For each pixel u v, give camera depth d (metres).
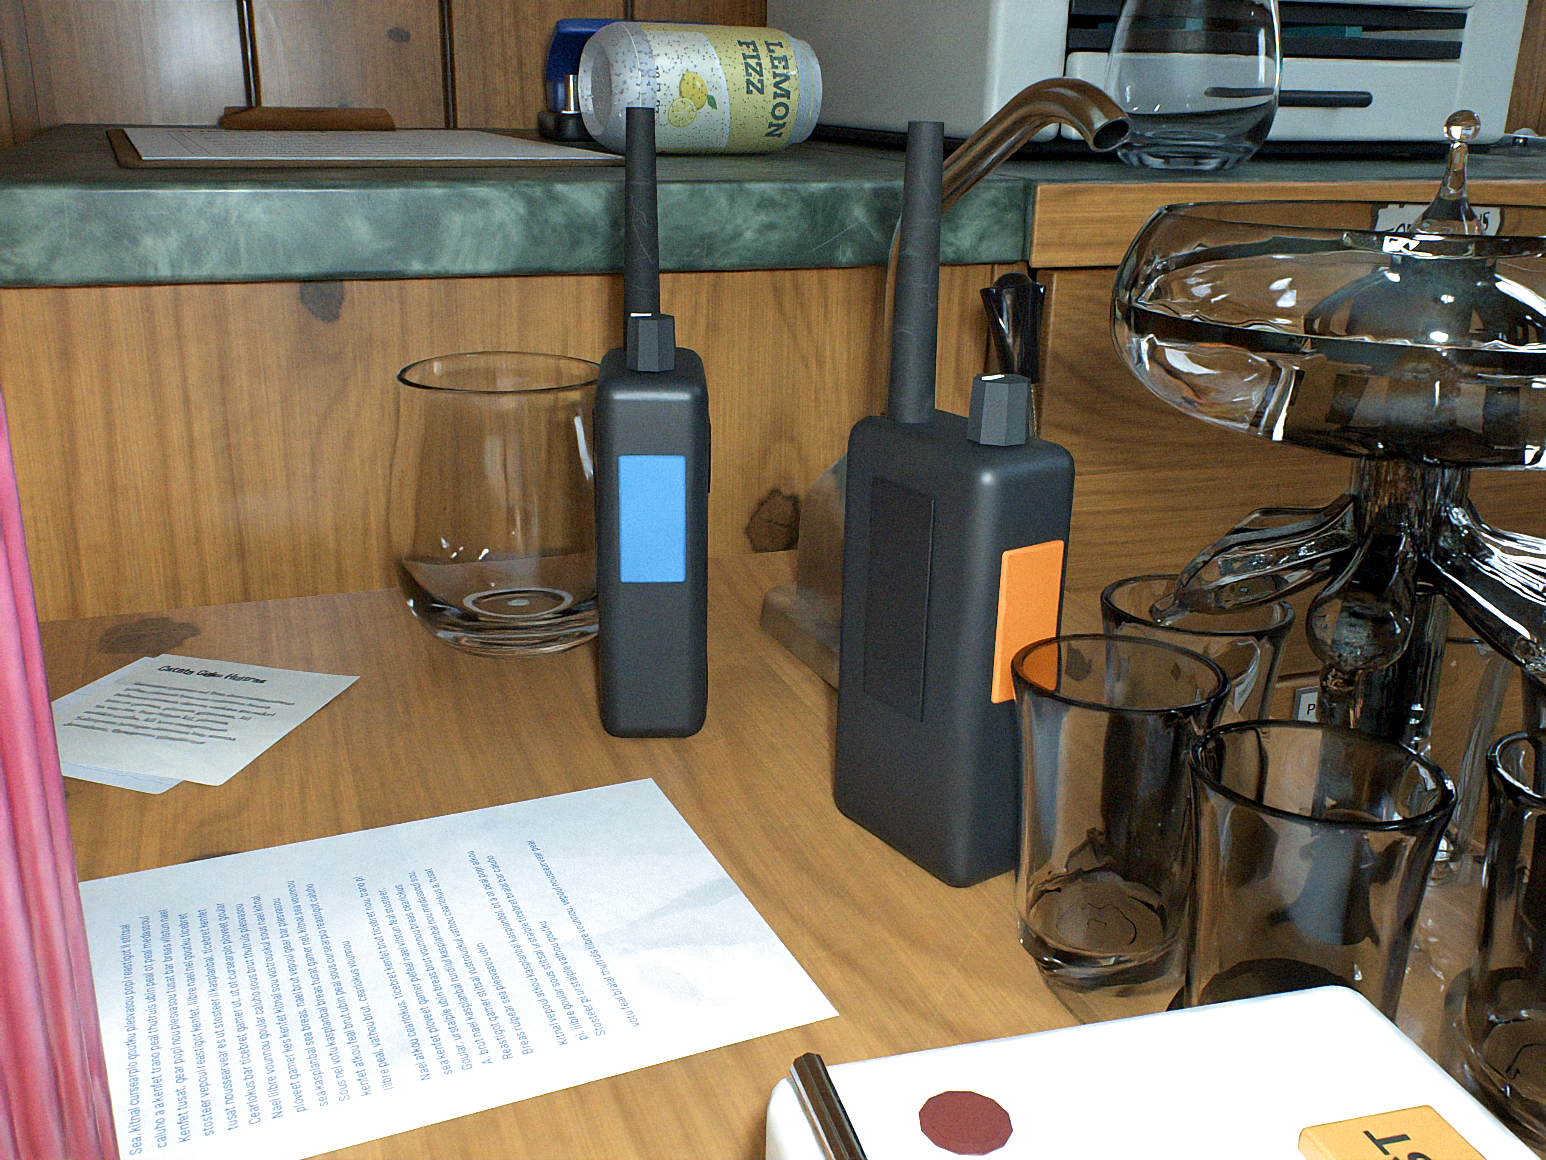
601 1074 0.306
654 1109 0.297
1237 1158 0.222
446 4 1.068
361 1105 0.296
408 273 0.579
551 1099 0.300
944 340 0.705
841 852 0.398
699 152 0.787
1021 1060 0.243
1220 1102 0.234
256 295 0.589
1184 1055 0.245
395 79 1.072
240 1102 0.296
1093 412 0.727
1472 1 0.862
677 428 0.426
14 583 0.120
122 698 0.481
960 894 0.378
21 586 0.120
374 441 0.624
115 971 0.338
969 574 0.349
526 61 1.100
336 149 0.688
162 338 0.582
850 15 0.937
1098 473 0.739
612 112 0.742
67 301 0.566
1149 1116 0.230
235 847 0.393
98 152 0.696
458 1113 0.294
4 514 0.118
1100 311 0.710
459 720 0.473
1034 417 0.525
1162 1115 0.231
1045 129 0.798
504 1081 0.303
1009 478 0.342
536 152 0.703
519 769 0.441
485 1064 0.309
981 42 0.783
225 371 0.594
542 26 1.096
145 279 0.546
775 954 0.349
